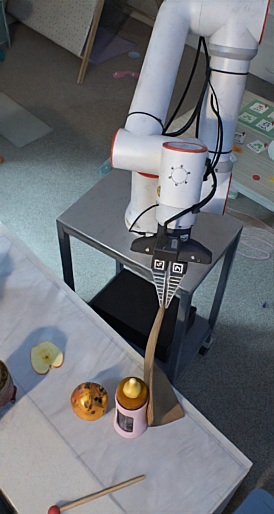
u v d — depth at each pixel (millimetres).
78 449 980
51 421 1016
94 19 3087
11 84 3289
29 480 941
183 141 946
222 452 985
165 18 1054
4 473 947
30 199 2563
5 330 1155
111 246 1356
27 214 2490
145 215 1337
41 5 3415
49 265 2277
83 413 976
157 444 992
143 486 939
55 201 2559
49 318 1180
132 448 985
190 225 884
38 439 992
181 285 1275
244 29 1060
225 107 1150
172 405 1042
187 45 3732
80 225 1405
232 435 1783
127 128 972
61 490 931
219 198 1238
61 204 2546
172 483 944
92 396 980
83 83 3327
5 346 1127
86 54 3199
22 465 958
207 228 1414
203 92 1138
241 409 1849
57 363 1096
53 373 1086
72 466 960
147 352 1022
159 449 985
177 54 1038
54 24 3360
